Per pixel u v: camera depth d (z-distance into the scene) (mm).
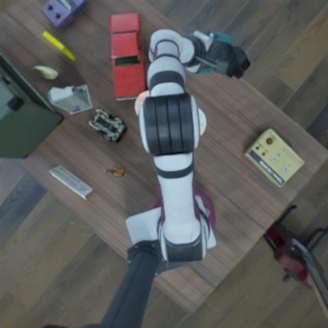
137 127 939
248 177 921
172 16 1695
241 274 1671
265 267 1664
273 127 917
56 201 1728
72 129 950
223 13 1680
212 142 927
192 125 377
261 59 1668
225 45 812
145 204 937
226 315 1675
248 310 1668
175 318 1690
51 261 1729
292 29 1659
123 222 941
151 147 391
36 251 1734
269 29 1666
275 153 871
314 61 1652
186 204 487
